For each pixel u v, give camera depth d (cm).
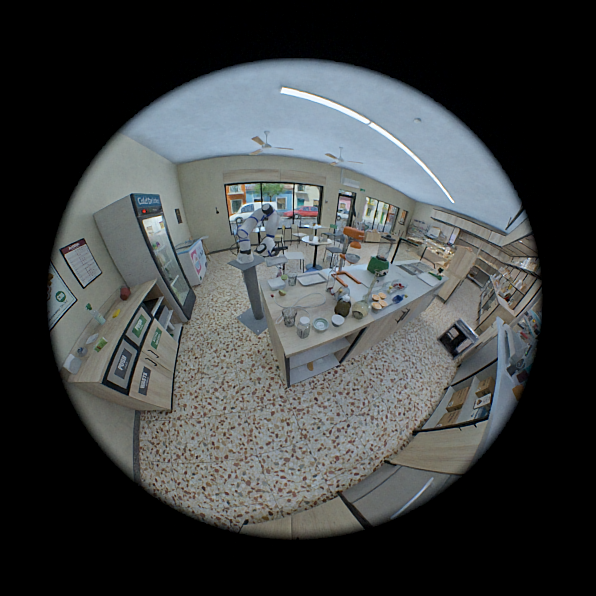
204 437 71.4
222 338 164.2
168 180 179.4
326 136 162.2
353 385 121.1
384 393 109.4
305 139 183.2
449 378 102.5
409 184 326.9
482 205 144.5
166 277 127.7
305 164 331.0
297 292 100.4
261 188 354.5
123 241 75.8
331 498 36.1
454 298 254.0
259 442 77.2
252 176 307.5
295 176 347.5
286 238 498.6
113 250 72.6
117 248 74.8
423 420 75.2
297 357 98.1
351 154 231.8
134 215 69.5
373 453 63.7
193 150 156.6
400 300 90.5
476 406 36.9
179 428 70.7
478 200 139.1
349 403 106.3
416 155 131.5
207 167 242.5
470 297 264.9
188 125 74.6
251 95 51.7
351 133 135.1
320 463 63.2
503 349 39.3
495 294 135.4
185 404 91.6
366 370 133.6
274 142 197.2
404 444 62.5
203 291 245.7
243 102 61.8
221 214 355.0
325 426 90.3
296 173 341.1
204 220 343.3
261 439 79.6
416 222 626.6
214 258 386.0
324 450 72.5
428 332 169.8
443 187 204.1
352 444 74.1
